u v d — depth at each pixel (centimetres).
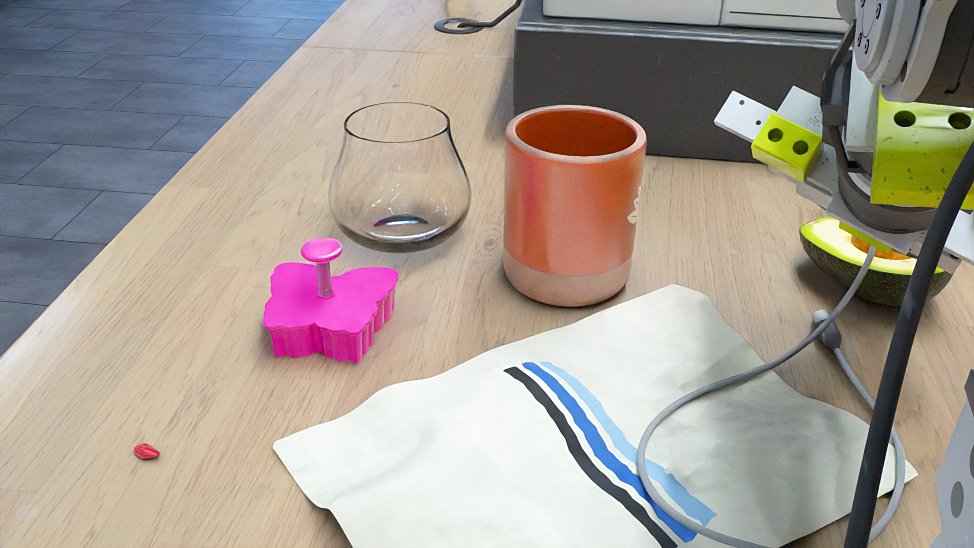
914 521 42.2
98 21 415.8
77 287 58.3
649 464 44.7
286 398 49.2
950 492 16.8
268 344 53.4
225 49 382.0
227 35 398.5
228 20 417.7
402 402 47.8
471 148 77.4
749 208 68.8
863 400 49.7
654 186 71.8
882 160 30.9
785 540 40.2
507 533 38.7
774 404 48.5
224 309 56.4
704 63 71.7
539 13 75.5
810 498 42.5
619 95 74.1
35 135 304.1
